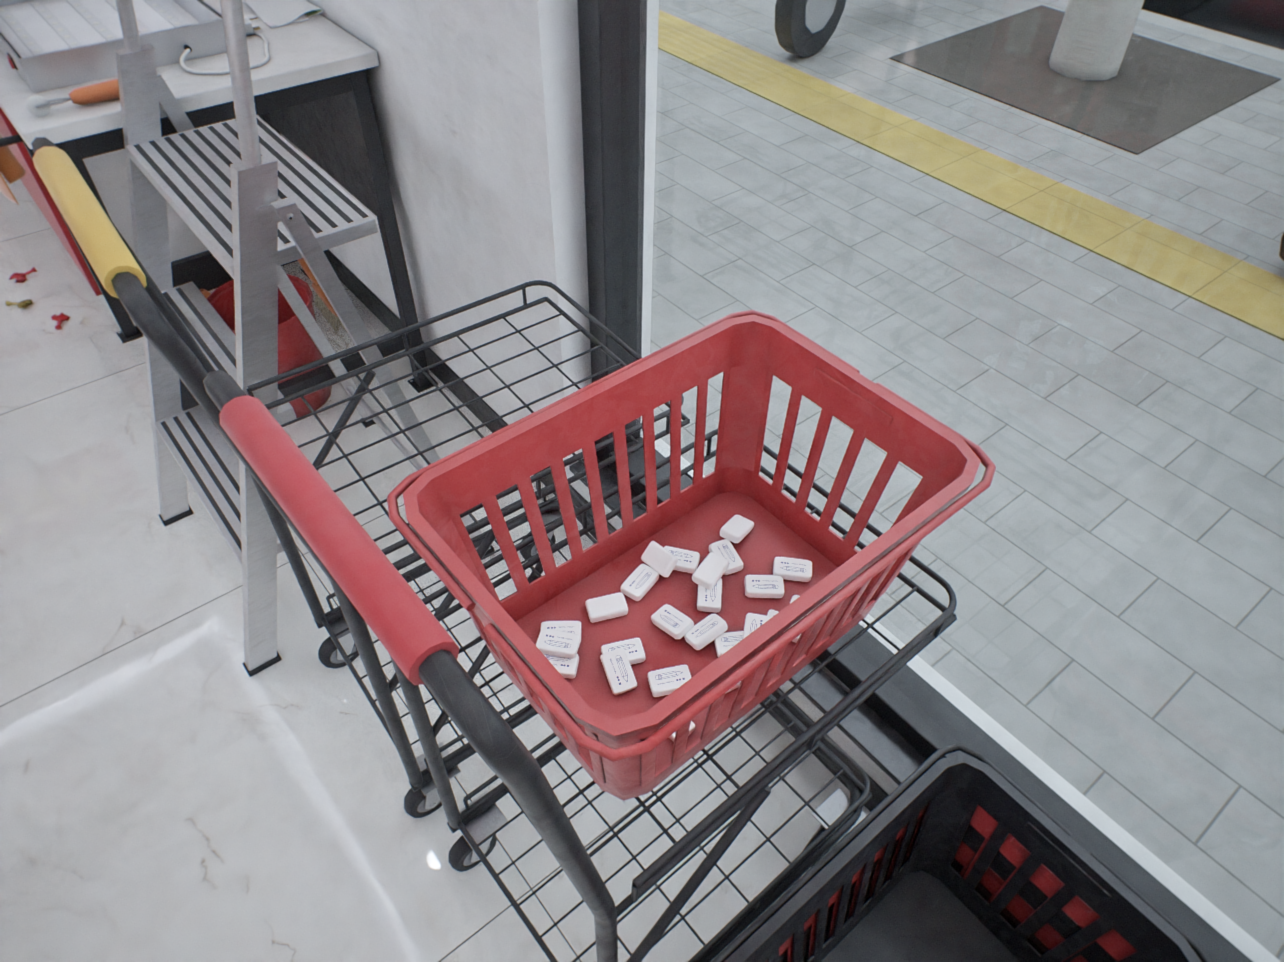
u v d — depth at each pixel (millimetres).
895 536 698
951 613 875
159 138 1317
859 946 1042
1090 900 917
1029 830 949
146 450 1870
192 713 1439
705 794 1359
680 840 709
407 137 1577
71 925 1211
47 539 1692
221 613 1579
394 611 432
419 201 1668
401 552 1687
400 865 1275
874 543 692
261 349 1147
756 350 918
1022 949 1024
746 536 979
